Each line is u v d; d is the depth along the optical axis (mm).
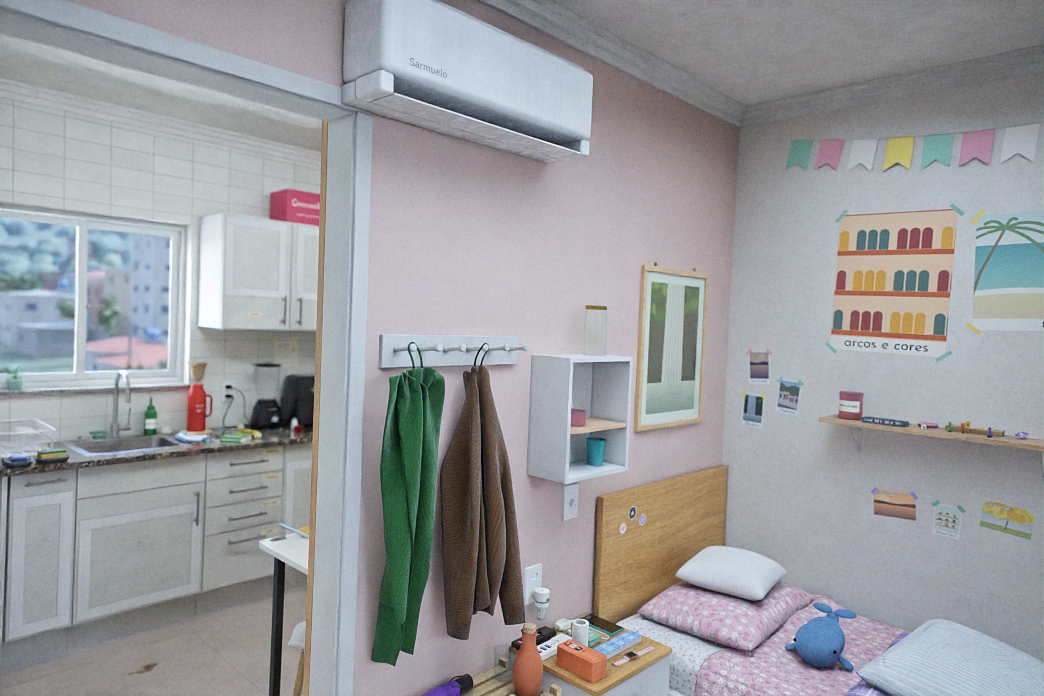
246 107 3489
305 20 1662
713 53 2553
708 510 3125
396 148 1865
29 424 3423
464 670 2146
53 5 1300
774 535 3102
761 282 3147
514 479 2262
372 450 1859
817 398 2972
